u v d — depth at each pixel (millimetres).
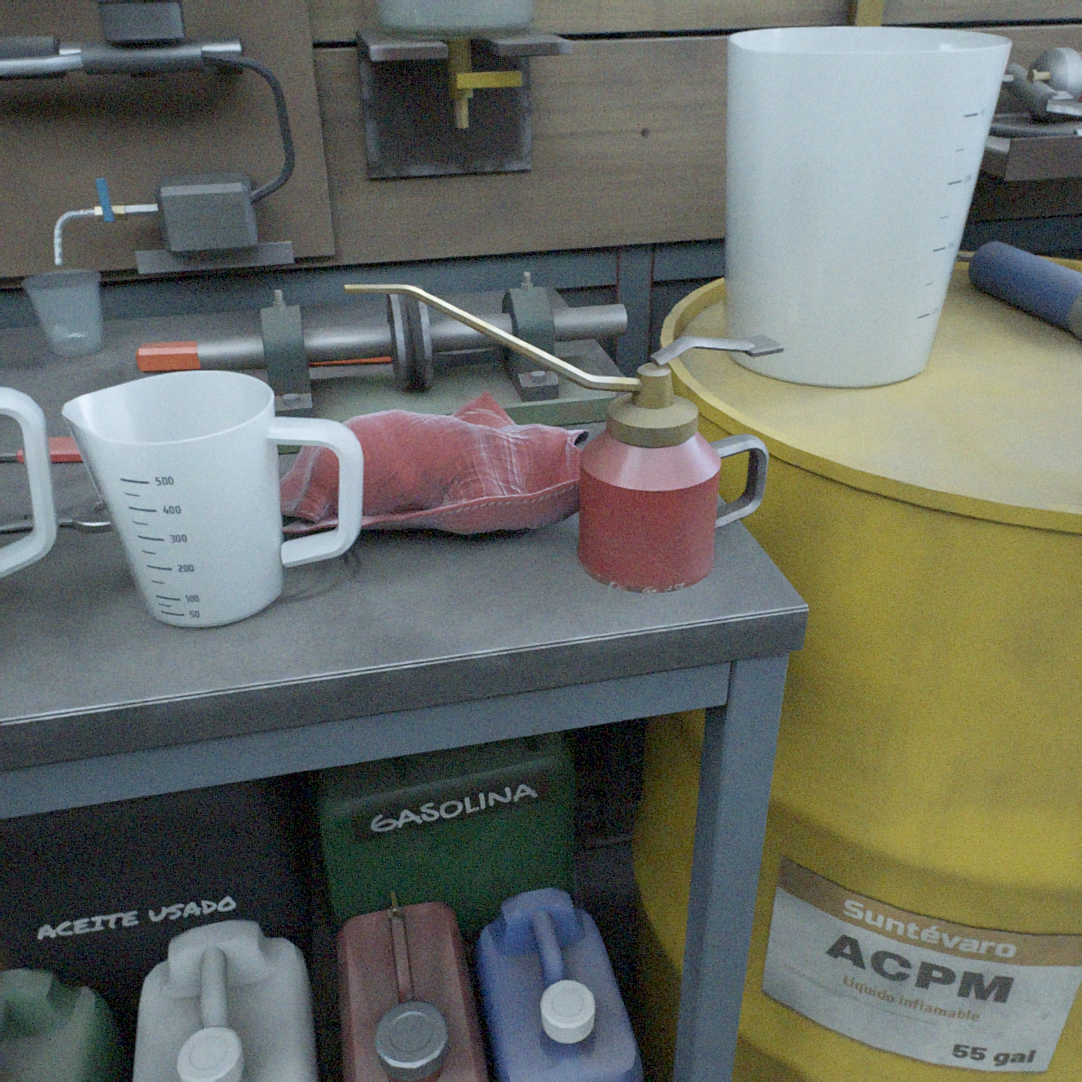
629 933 1414
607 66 1008
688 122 1051
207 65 864
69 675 531
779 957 895
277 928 1085
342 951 966
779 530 727
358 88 968
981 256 1001
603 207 1074
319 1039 1012
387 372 891
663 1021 1114
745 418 727
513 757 1147
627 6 985
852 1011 873
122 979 1074
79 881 1000
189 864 1015
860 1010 868
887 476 648
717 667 593
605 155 1049
